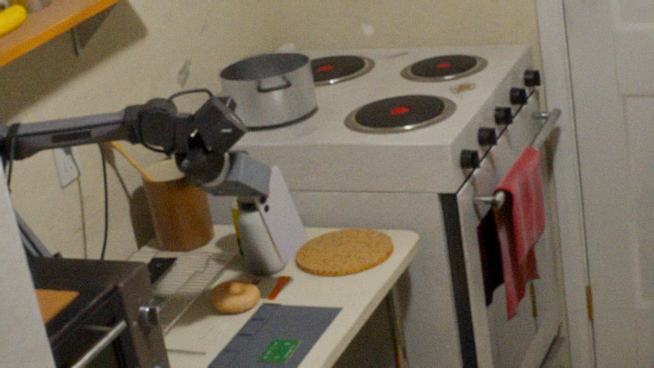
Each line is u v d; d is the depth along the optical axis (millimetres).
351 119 2609
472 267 2520
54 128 1970
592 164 2983
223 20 2941
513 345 2993
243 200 2349
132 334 1851
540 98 2968
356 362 2689
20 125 1993
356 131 2548
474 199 2508
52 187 2369
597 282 3097
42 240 2343
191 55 2815
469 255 2503
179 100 2773
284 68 2776
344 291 2282
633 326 3104
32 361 1313
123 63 2577
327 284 2319
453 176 2433
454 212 2478
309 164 2544
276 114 2626
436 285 2540
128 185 2598
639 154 2937
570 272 3097
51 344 1688
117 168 2562
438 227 2487
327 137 2544
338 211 2561
